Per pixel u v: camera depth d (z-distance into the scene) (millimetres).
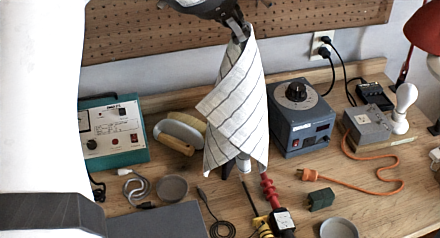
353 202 876
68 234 211
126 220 817
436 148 981
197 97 1124
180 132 988
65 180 233
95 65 985
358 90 1172
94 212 236
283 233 787
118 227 803
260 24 1016
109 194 896
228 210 865
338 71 1217
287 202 881
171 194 896
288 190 907
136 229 800
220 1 432
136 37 938
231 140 706
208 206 874
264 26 1023
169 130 1009
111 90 1050
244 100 670
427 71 1390
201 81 1119
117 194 896
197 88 1116
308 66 1198
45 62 270
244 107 677
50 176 225
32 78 258
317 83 1225
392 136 1014
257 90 671
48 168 228
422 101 1506
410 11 1167
